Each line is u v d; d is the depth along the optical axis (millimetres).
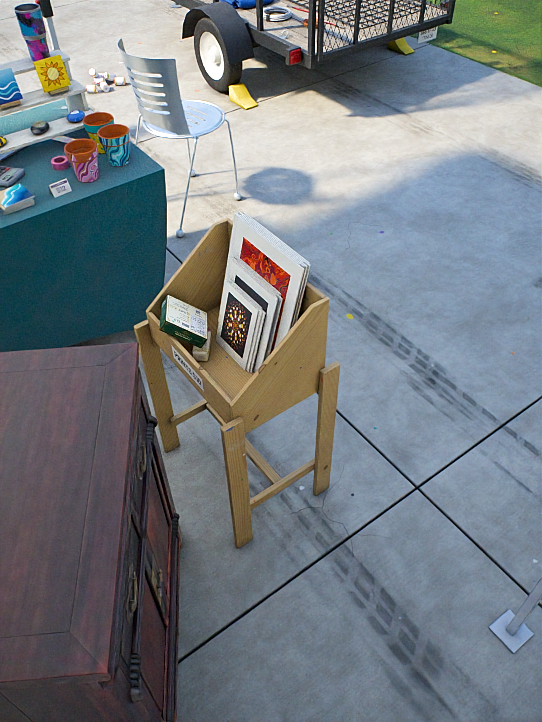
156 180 2184
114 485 1119
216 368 1739
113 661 986
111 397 1263
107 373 1309
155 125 2927
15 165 2213
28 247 2042
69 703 1025
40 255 2088
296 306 1562
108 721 1080
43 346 2354
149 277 2448
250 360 1702
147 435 1479
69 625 949
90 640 933
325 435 1873
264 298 1599
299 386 1650
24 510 1088
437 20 4040
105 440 1189
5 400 1264
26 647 928
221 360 1760
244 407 1551
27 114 2495
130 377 1300
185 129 2911
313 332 1539
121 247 2272
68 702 1021
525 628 1781
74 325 2378
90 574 1004
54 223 2046
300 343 1533
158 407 2059
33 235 2027
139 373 1418
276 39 3834
